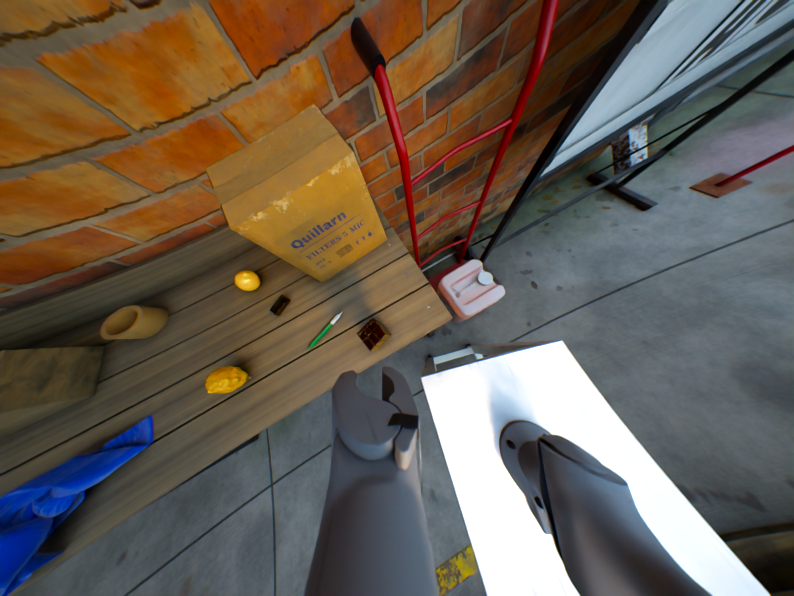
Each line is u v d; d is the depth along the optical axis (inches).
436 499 40.46
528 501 12.65
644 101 24.26
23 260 20.65
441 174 32.73
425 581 3.62
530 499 12.31
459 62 21.67
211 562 45.85
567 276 48.68
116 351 24.87
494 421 14.27
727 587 11.55
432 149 27.95
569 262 49.66
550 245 51.93
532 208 56.35
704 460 37.07
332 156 13.08
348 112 20.00
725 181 48.49
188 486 51.27
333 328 20.43
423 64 20.19
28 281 22.09
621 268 47.23
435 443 43.03
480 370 15.43
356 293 21.25
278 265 24.84
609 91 20.54
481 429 14.27
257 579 43.33
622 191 51.60
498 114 29.00
